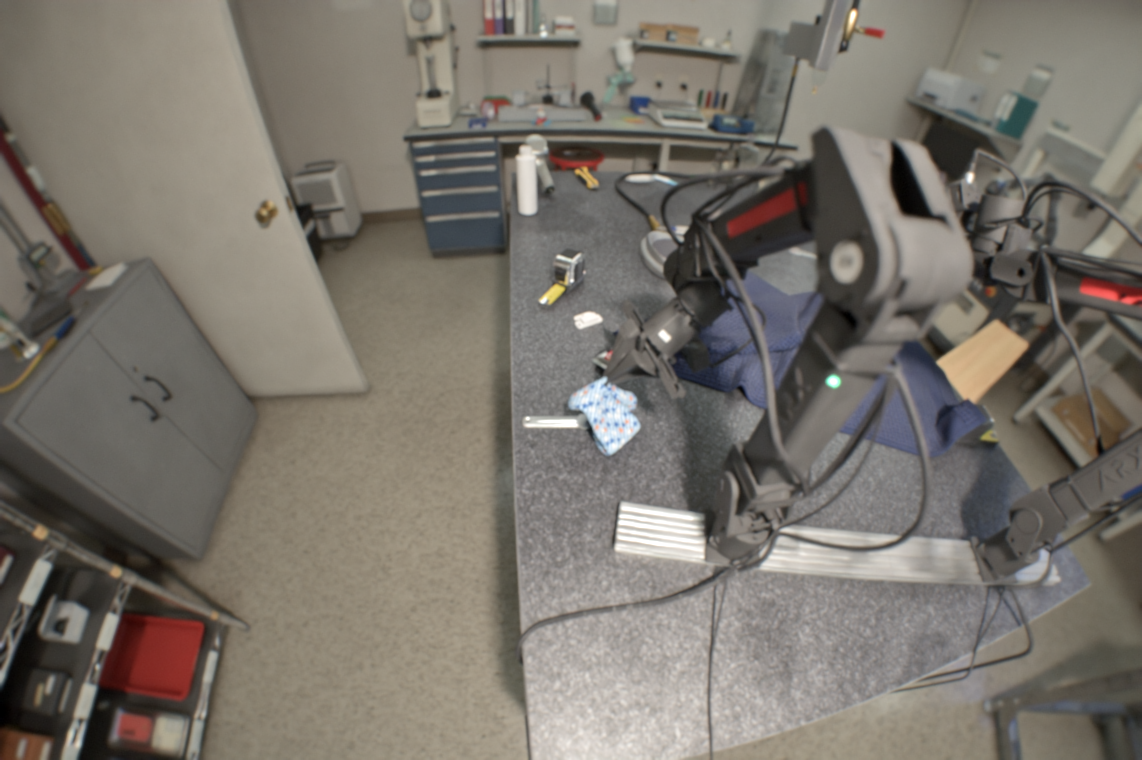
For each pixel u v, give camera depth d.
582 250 0.968
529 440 0.597
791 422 0.313
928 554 0.459
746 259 0.414
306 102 2.324
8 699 0.442
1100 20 1.280
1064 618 1.151
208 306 1.396
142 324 1.074
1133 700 0.869
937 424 0.632
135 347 1.044
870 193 0.198
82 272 1.046
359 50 2.161
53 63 0.661
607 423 0.583
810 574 0.465
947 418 0.605
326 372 1.746
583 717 0.363
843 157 0.204
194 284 1.312
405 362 2.033
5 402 0.637
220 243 1.215
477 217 2.464
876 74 2.536
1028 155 2.002
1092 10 1.300
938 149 2.587
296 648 1.120
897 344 0.243
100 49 0.687
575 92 2.527
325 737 0.955
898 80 2.562
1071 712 0.837
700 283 0.486
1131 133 1.155
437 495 1.553
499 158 2.241
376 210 3.024
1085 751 0.804
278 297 1.421
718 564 0.475
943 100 2.248
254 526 1.389
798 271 0.968
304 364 1.694
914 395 0.687
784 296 0.872
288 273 1.352
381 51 2.195
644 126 2.251
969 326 1.964
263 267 1.316
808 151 3.032
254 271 1.321
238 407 1.597
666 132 2.194
